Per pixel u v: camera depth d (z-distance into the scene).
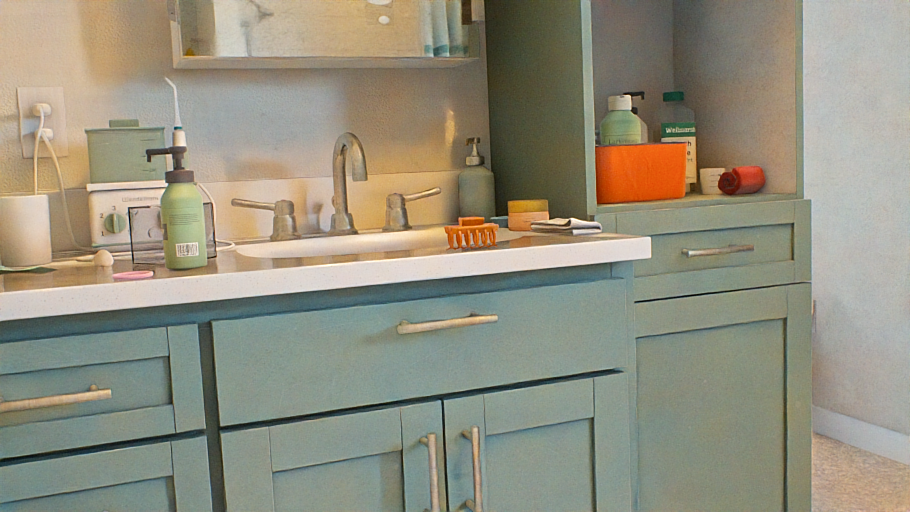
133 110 1.486
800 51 1.550
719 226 1.490
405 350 1.133
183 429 1.036
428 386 1.149
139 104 1.488
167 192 1.074
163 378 1.030
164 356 1.028
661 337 1.473
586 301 1.228
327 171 1.620
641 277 1.439
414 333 1.136
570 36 1.416
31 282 1.014
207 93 1.529
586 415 1.244
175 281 0.996
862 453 2.873
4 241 1.200
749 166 1.612
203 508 1.052
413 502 1.155
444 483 1.169
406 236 1.522
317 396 1.094
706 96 1.779
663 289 1.458
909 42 2.635
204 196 1.521
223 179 1.551
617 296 1.247
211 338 1.053
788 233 1.557
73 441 0.991
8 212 1.192
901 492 2.535
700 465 1.526
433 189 1.603
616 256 1.214
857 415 2.941
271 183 1.562
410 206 1.664
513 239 1.291
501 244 1.221
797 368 1.581
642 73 1.843
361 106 1.634
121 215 1.325
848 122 2.875
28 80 1.422
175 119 1.512
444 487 1.170
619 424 1.266
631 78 1.834
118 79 1.473
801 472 1.605
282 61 1.474
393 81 1.653
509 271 1.155
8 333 0.975
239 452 1.063
